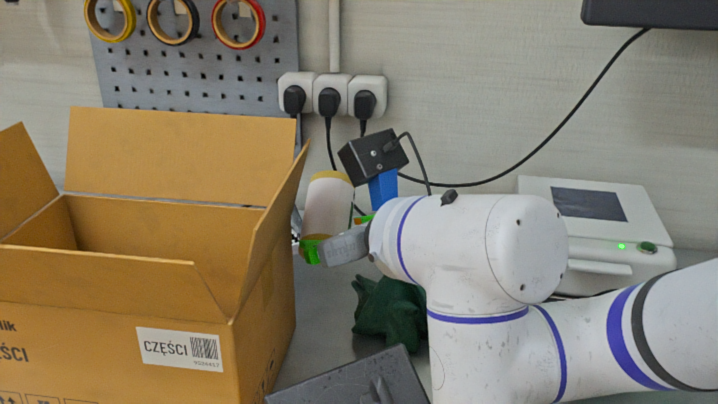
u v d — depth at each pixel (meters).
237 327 0.623
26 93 1.272
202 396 0.657
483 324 0.551
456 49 1.054
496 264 0.511
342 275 1.037
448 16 1.032
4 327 0.653
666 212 1.114
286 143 0.823
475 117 1.103
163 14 1.112
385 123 1.143
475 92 1.082
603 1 0.848
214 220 0.844
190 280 0.526
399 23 1.053
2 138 0.775
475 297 0.550
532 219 0.522
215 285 0.898
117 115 0.854
